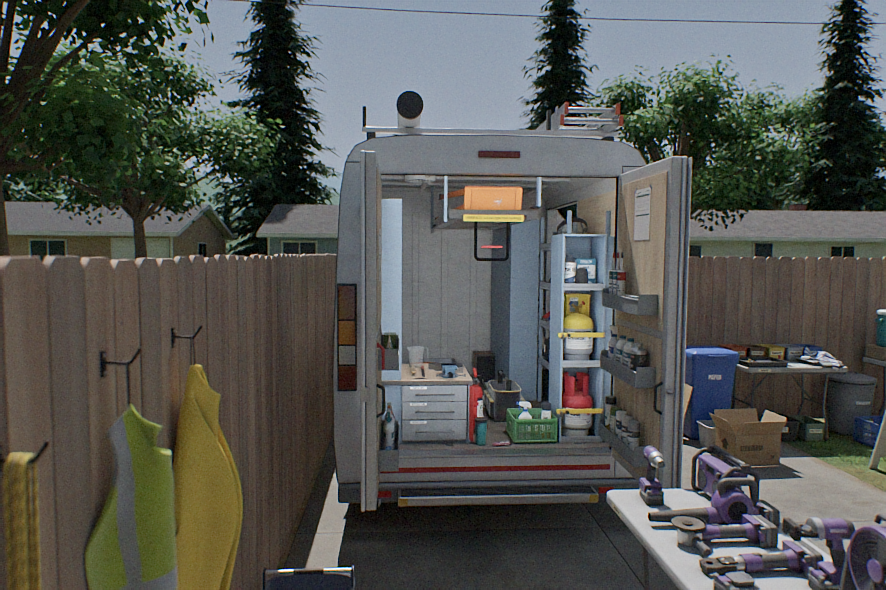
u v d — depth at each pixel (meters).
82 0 8.243
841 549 1.986
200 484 1.887
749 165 20.248
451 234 6.484
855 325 6.795
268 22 39.726
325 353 5.824
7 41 9.171
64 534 1.293
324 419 5.758
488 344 6.589
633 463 3.294
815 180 42.624
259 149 22.419
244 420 2.783
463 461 3.995
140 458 1.460
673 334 3.153
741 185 19.738
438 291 6.515
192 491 1.871
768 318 6.724
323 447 5.685
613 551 3.836
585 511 4.428
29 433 1.169
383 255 4.103
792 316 6.741
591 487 3.979
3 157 9.001
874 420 6.175
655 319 3.271
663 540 2.359
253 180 36.746
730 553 2.261
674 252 3.124
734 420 5.657
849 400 6.281
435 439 4.208
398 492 3.882
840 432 6.368
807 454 5.732
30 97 9.525
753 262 6.670
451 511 4.412
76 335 1.338
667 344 3.155
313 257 5.002
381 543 3.921
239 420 2.702
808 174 43.510
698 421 5.948
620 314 3.789
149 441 1.467
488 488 3.942
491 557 3.750
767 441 5.373
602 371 4.254
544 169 3.898
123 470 1.445
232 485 1.915
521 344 5.433
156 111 22.687
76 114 8.635
